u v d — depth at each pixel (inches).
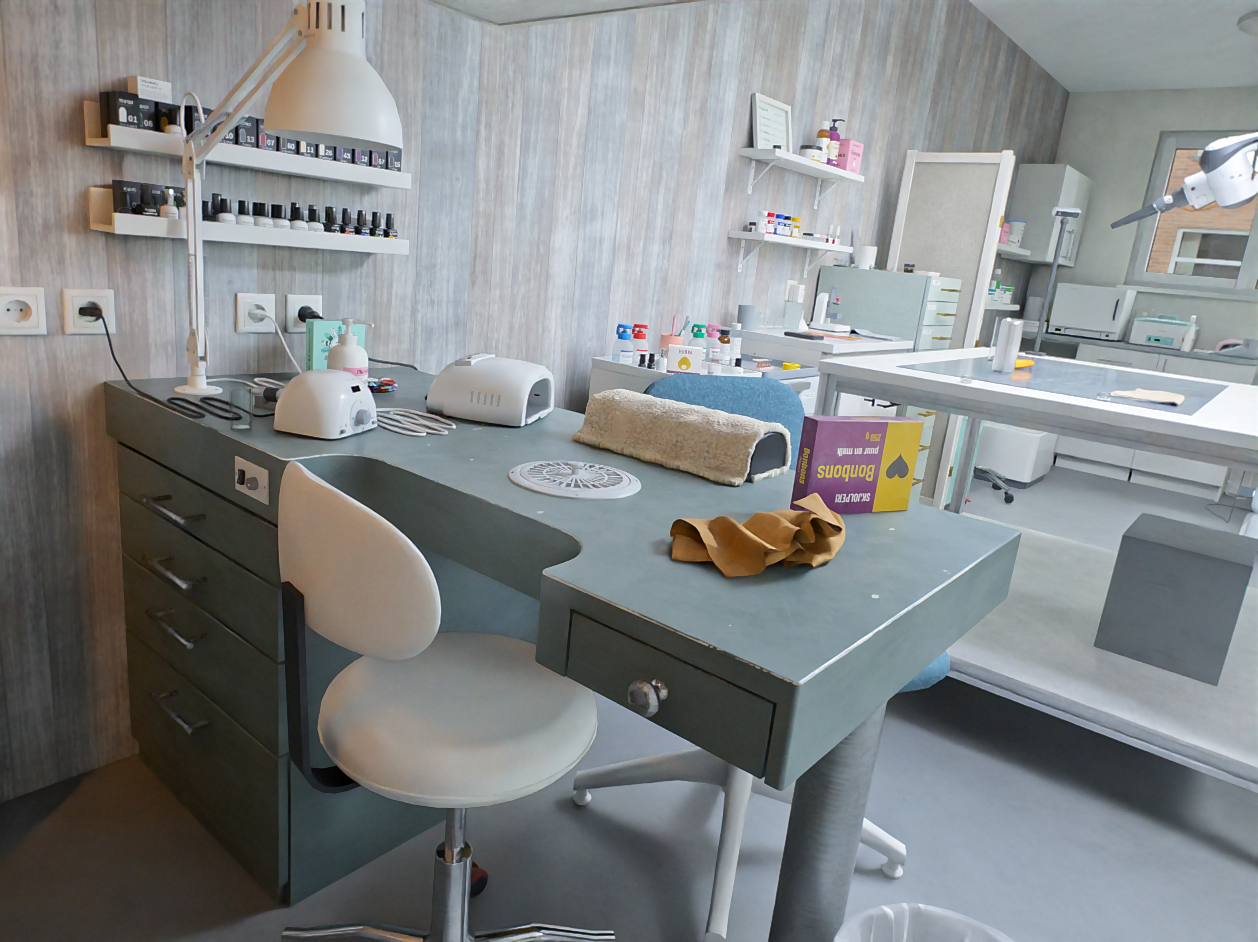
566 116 90.18
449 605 60.78
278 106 42.27
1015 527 130.15
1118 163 223.04
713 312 120.51
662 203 106.00
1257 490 159.12
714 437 51.96
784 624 31.41
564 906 58.48
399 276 78.80
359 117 42.56
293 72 42.30
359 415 52.49
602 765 74.91
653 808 69.80
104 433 62.37
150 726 65.99
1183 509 193.15
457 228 82.63
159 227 58.01
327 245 67.87
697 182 110.53
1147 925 62.34
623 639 31.66
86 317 59.96
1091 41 181.17
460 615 61.88
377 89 43.54
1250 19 154.23
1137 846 71.32
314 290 72.56
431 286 81.86
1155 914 63.56
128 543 63.97
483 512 42.84
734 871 57.76
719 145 112.34
